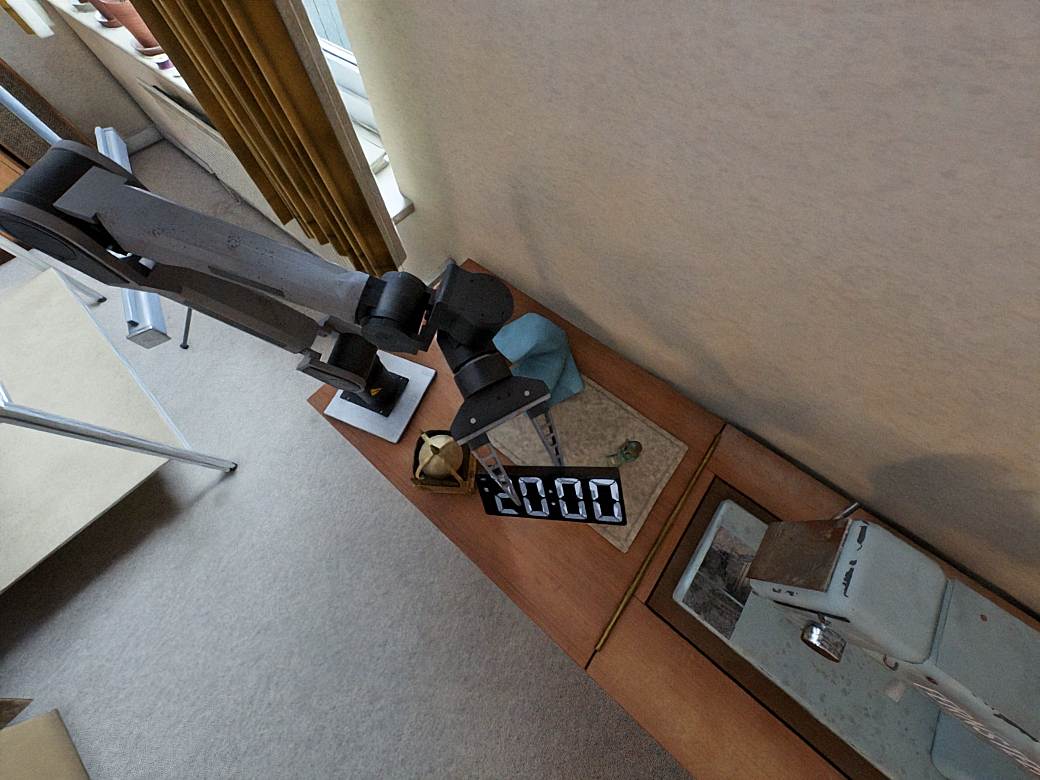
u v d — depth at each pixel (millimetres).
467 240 760
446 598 1133
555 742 980
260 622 1109
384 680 1043
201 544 1209
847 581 275
